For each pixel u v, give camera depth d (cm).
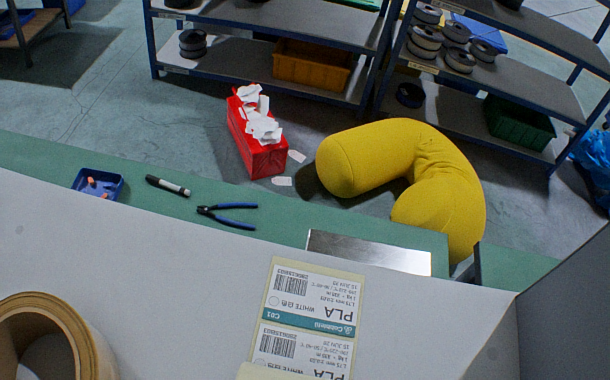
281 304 27.8
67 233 28.1
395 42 201.7
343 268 30.5
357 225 99.7
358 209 208.9
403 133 202.8
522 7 199.7
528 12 196.6
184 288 27.4
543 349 24.5
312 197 209.1
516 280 96.3
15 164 93.6
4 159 93.9
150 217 30.5
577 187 253.1
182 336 25.3
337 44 208.5
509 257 100.6
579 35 200.4
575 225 228.7
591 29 534.0
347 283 29.6
